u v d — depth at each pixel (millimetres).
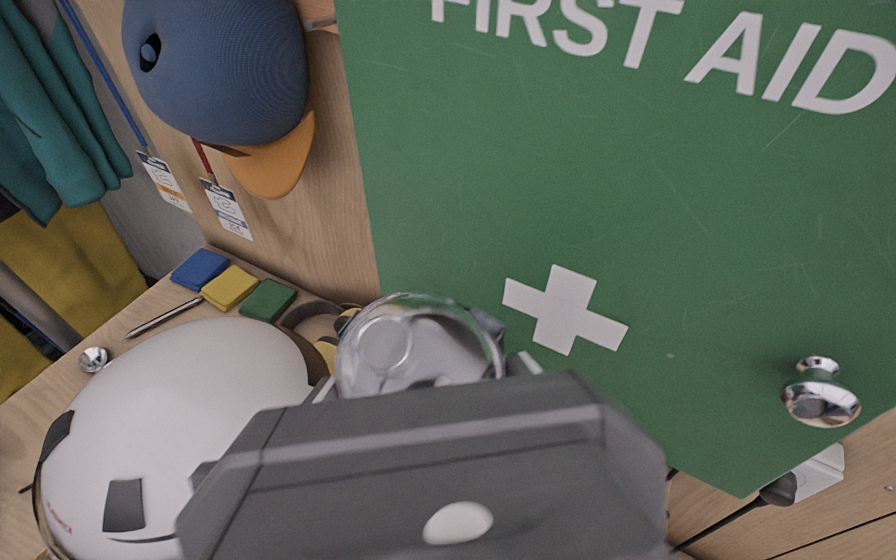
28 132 694
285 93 428
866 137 176
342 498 89
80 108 772
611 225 259
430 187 308
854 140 178
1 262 676
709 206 224
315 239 729
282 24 401
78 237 1028
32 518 597
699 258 246
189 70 376
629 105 210
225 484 103
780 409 291
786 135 188
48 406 698
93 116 785
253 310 806
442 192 306
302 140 481
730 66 181
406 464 98
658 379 328
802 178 196
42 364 1058
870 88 165
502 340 235
